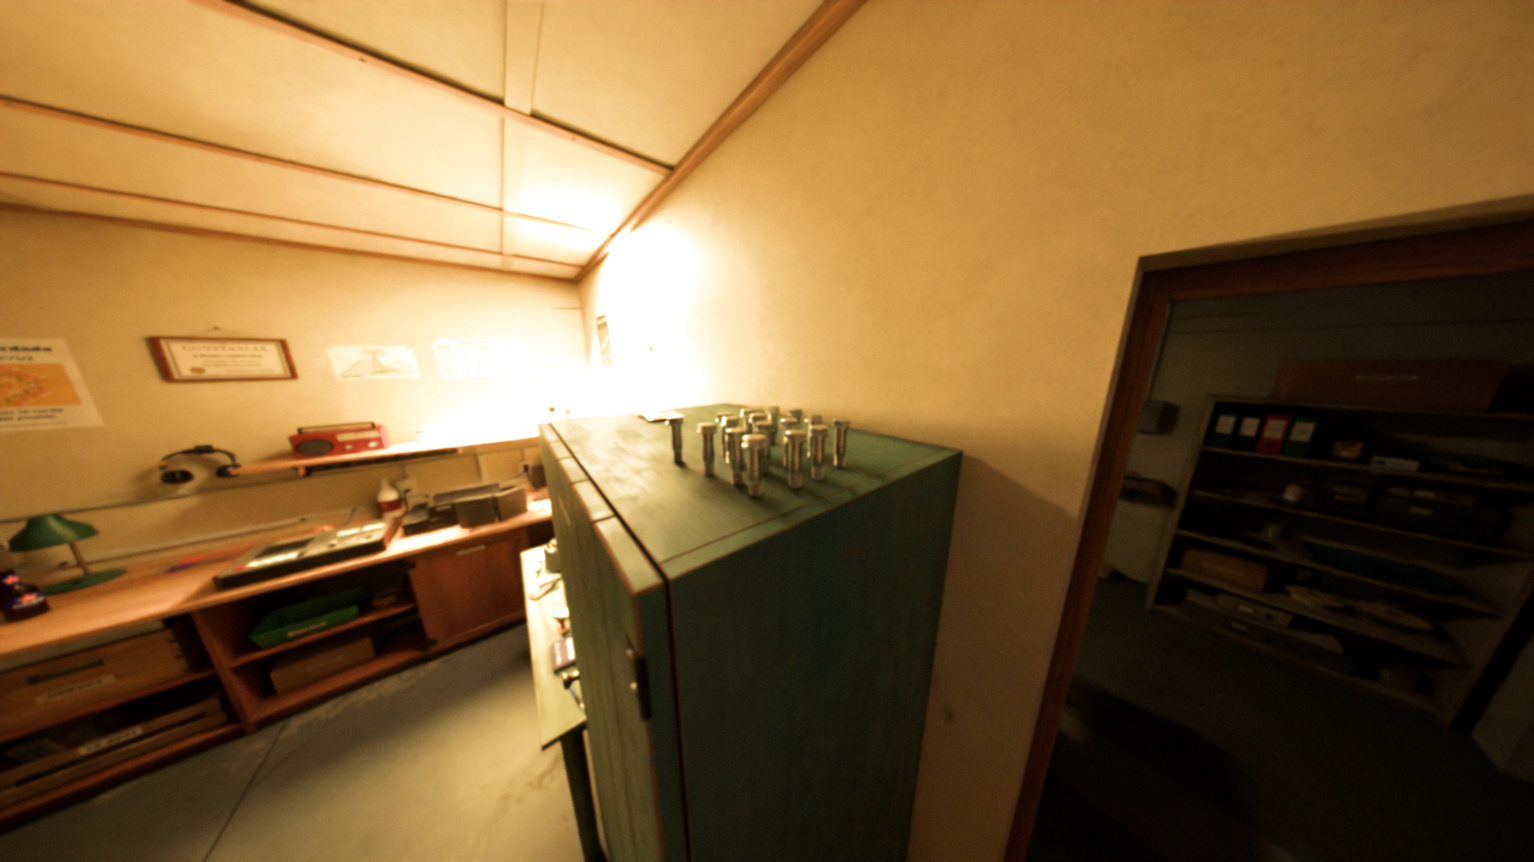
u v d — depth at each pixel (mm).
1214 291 314
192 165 866
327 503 1629
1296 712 1355
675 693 199
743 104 626
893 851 543
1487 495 1338
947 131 395
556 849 973
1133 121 285
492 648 1647
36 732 1092
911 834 593
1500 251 224
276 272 1428
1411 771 1161
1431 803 1078
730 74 586
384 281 1624
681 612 185
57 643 979
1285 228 238
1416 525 1330
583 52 544
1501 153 185
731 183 734
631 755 250
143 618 1060
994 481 408
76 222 1158
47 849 971
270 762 1181
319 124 713
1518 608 1168
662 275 1090
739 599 213
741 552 207
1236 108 246
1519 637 1208
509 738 1257
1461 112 191
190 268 1304
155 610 1086
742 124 678
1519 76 180
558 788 1111
